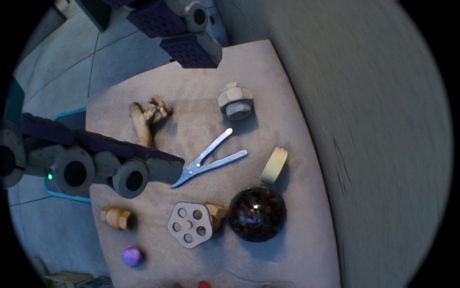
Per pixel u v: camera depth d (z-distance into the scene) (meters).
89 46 1.263
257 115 0.331
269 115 0.329
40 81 1.297
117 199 0.325
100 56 1.207
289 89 0.336
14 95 0.369
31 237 0.967
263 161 0.315
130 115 0.334
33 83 1.321
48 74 1.292
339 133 0.223
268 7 0.305
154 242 0.303
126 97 0.367
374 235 0.167
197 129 0.336
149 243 0.304
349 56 0.153
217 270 0.285
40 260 0.909
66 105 1.151
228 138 0.328
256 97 0.338
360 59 0.138
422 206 0.092
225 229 0.299
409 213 0.109
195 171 0.316
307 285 0.263
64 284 0.846
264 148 0.319
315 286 0.260
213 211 0.274
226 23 0.954
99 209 0.324
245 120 0.332
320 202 0.292
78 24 1.406
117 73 1.139
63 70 1.254
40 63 1.382
